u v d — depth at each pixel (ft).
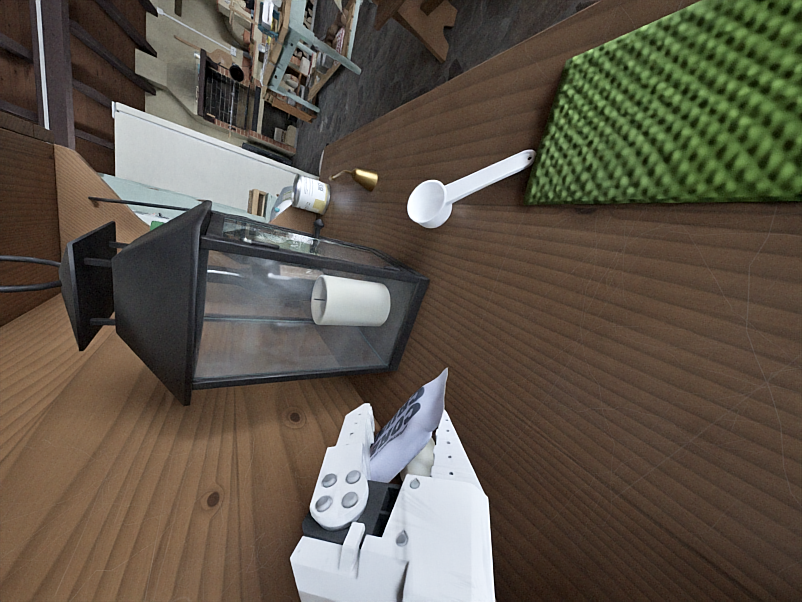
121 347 1.236
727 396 0.391
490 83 0.799
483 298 0.765
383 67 7.789
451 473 0.375
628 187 0.492
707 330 0.412
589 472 0.525
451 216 0.897
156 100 14.901
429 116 1.037
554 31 0.647
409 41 6.690
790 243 0.357
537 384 0.621
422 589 0.231
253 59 14.855
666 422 0.442
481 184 0.743
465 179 0.780
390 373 1.137
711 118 0.409
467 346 0.801
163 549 0.595
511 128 0.728
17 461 0.687
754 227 0.382
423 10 4.898
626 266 0.500
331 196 1.949
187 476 0.759
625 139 0.496
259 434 0.963
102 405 0.912
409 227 1.097
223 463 0.823
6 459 0.685
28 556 0.533
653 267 0.468
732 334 0.392
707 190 0.412
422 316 0.986
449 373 0.854
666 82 0.456
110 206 1.580
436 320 0.922
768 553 0.354
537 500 0.602
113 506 0.648
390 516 0.298
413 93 6.376
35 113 8.783
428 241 0.988
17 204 1.192
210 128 16.484
